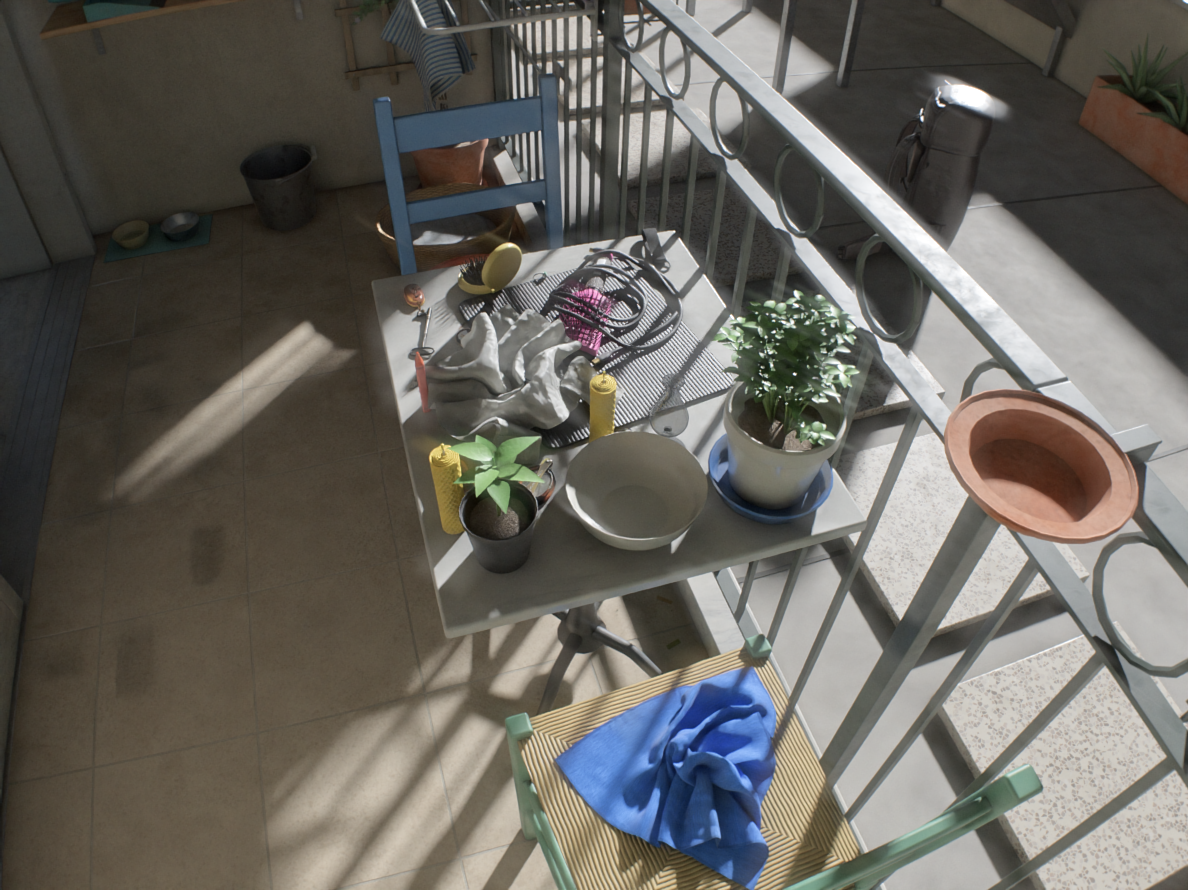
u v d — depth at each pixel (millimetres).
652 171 2939
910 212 2499
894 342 909
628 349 1206
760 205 1140
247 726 1543
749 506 1008
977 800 666
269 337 2336
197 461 2009
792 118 1023
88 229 2600
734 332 946
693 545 975
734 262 2556
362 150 2834
